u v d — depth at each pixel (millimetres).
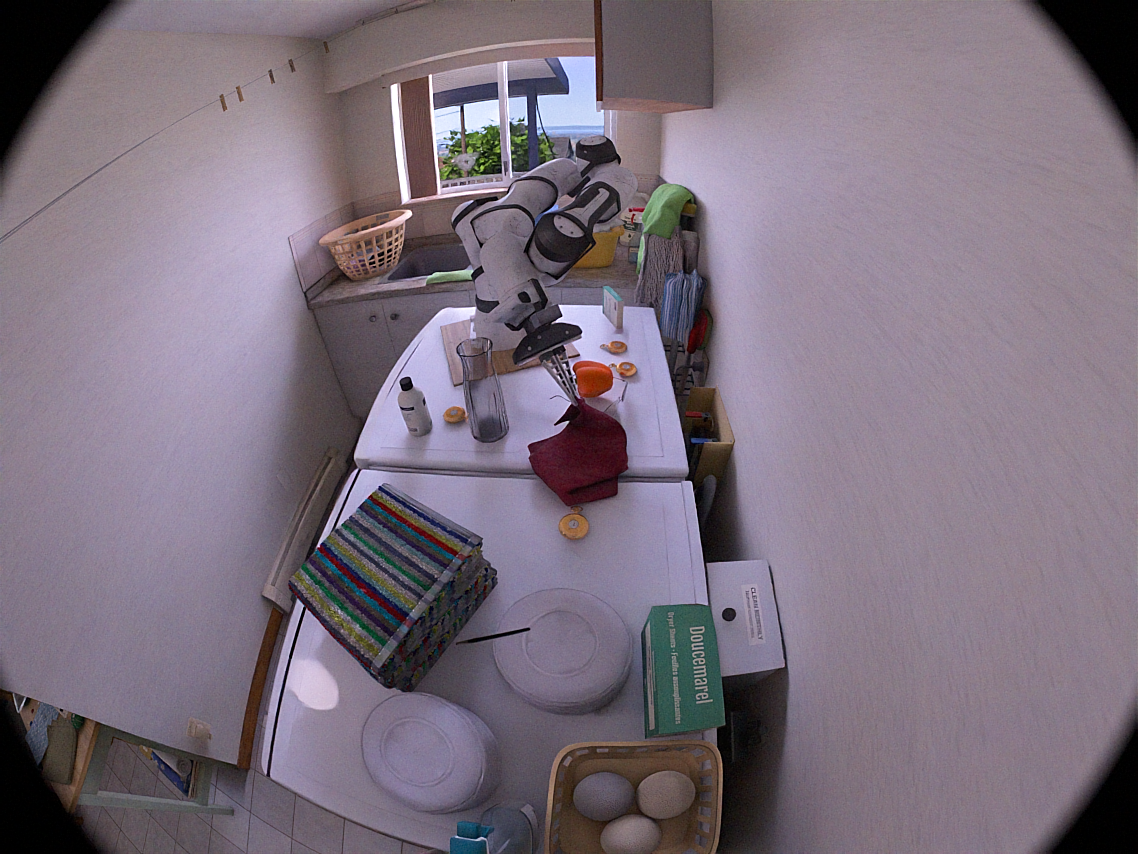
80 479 395
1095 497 63
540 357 728
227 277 1029
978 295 176
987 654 133
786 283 575
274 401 1454
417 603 450
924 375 269
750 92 530
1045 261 90
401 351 1850
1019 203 96
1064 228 62
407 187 1862
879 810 157
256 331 1277
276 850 492
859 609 346
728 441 905
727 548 873
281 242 1317
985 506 179
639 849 252
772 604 569
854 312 388
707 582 628
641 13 573
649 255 1161
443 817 320
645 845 256
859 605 348
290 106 991
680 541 657
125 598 505
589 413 745
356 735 396
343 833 686
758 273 692
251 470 1299
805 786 309
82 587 333
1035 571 108
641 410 886
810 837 230
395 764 316
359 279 1733
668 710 366
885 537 323
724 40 547
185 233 727
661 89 753
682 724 351
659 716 361
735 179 736
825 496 468
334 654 489
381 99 1376
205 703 712
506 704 463
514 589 599
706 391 1025
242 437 1242
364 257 1606
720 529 939
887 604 296
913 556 270
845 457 423
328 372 1890
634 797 353
